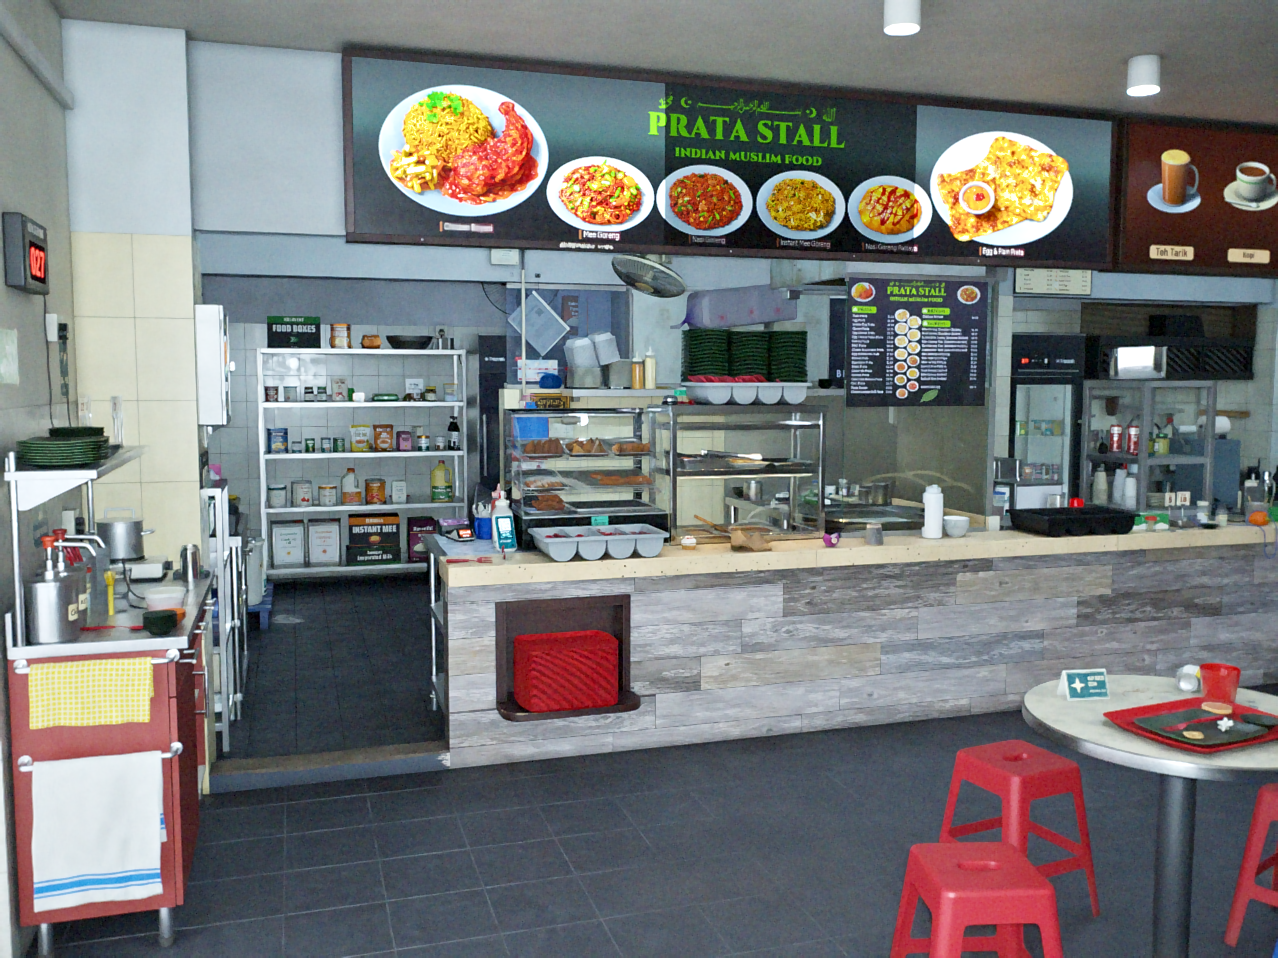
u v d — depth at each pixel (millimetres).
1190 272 5296
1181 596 5466
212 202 4114
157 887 2950
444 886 3410
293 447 8099
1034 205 5001
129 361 3956
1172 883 2737
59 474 2853
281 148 4170
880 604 4961
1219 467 5930
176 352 4000
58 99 3687
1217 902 3314
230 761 4303
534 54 4215
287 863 3570
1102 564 5308
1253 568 5589
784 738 4816
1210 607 5527
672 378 6667
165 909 3042
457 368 8888
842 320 6957
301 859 3599
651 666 4656
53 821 2858
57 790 2854
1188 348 7952
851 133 4701
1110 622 5350
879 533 4817
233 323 8356
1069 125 5020
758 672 4808
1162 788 2747
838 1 3616
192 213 4057
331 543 8258
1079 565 5269
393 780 4306
